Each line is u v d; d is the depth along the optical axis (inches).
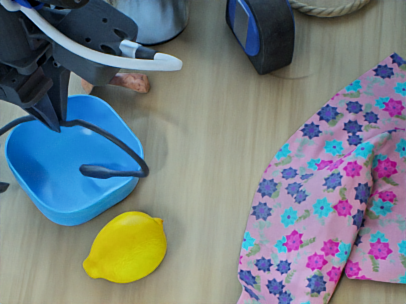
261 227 39.31
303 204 38.89
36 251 39.07
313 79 41.93
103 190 39.79
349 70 42.08
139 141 38.75
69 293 38.40
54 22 33.13
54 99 37.12
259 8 40.07
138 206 39.77
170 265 38.82
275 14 40.15
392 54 42.31
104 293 38.40
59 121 37.56
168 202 39.83
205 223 39.48
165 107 41.46
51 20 33.17
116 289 38.46
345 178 38.48
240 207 39.73
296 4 42.92
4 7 32.75
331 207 38.37
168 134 40.98
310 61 42.26
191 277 38.62
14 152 39.51
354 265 38.34
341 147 40.61
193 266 38.80
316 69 42.11
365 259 38.42
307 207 38.77
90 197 39.68
